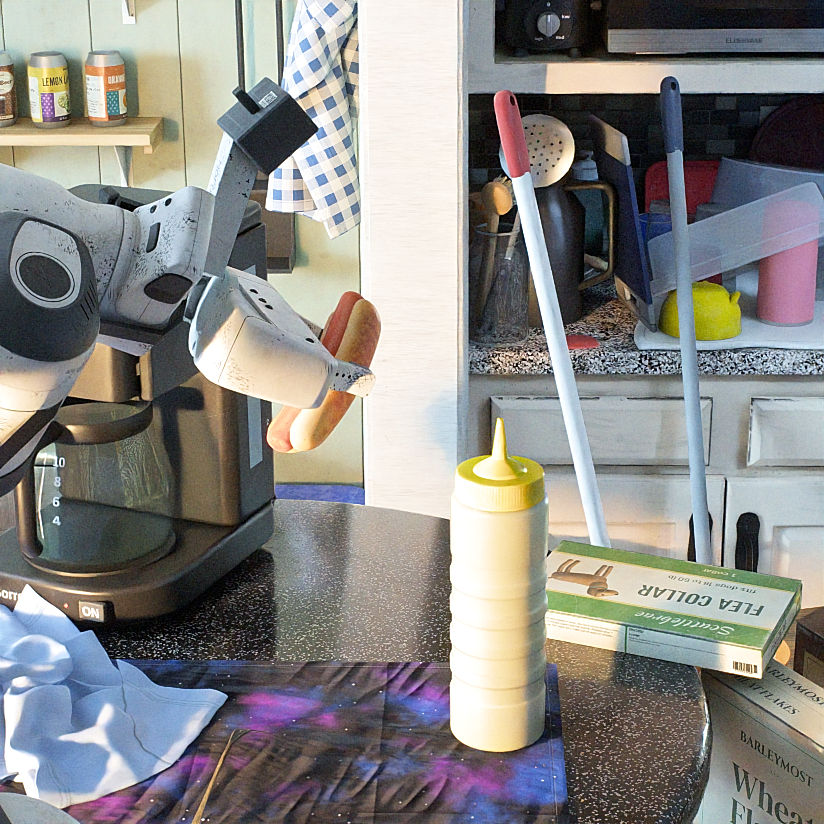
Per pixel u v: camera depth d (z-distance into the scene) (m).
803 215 2.778
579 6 2.844
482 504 1.322
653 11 2.792
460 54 2.550
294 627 1.581
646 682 1.487
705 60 2.825
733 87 2.815
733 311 2.805
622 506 2.863
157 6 3.256
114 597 1.558
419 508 2.773
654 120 3.293
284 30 3.262
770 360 2.771
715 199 3.095
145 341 1.228
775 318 2.867
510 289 2.881
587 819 1.304
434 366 2.697
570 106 3.290
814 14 2.785
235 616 1.602
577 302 2.898
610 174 2.861
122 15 3.263
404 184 2.608
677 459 2.831
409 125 2.579
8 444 1.164
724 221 2.948
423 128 2.580
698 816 1.586
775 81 2.810
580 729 1.419
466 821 1.301
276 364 1.199
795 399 2.799
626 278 2.917
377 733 1.414
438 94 2.563
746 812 1.525
